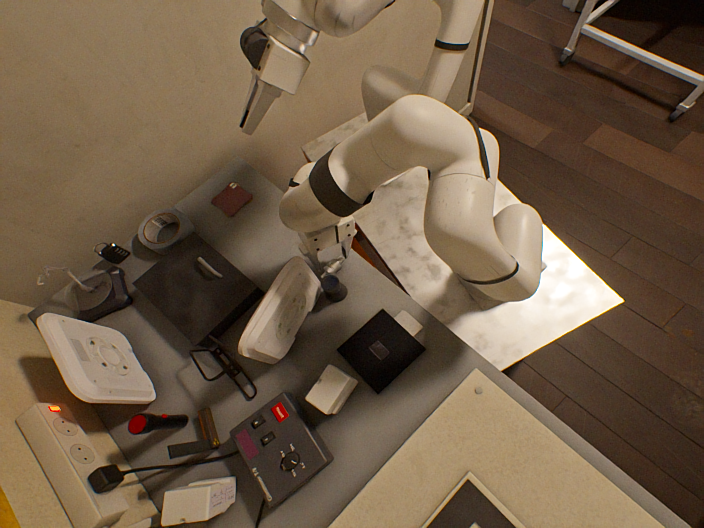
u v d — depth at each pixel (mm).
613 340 1477
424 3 1212
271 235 929
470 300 858
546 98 1926
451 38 656
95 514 596
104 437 790
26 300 961
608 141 1791
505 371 1485
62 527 586
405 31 1232
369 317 818
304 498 712
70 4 661
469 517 637
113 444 793
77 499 608
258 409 780
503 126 1903
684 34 1942
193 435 780
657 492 1301
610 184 1712
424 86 713
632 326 1488
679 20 1976
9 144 729
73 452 648
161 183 983
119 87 780
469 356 761
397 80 755
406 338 779
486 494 647
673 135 1756
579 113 1867
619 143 1779
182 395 813
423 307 867
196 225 970
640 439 1356
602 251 1607
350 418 749
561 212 1694
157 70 805
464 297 862
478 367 751
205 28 816
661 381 1410
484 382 719
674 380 1407
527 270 570
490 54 2081
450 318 849
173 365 841
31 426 660
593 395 1419
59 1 651
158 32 765
